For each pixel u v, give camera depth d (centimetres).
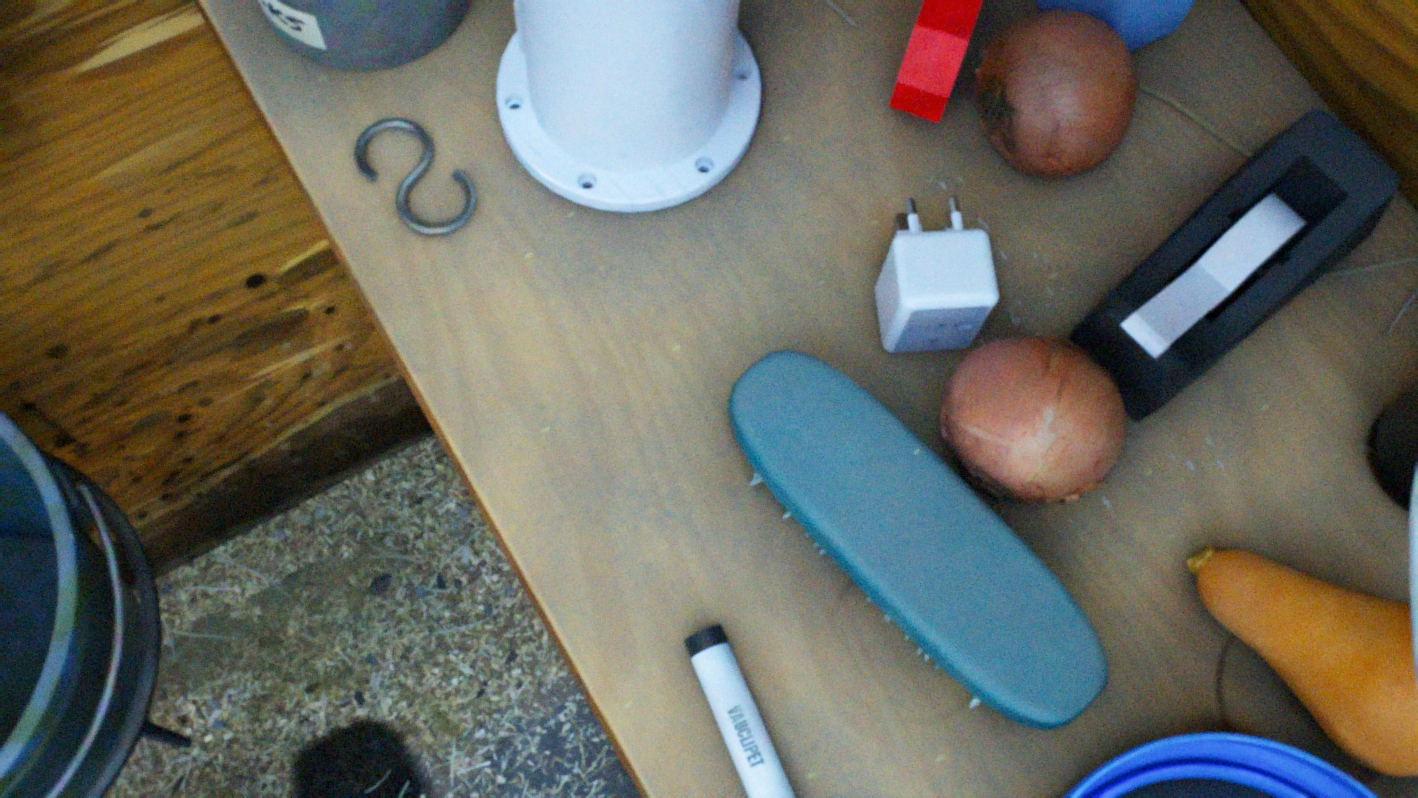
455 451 59.6
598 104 58.4
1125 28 64.9
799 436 55.3
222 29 66.3
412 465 148.4
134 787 135.9
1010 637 52.9
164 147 84.9
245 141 88.7
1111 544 59.6
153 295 98.1
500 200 63.9
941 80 62.3
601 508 59.0
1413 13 60.8
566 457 59.7
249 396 119.2
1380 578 59.6
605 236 63.5
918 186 65.2
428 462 148.6
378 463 148.1
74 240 87.9
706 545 58.7
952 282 57.4
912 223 59.0
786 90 66.7
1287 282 59.5
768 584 58.2
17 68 72.9
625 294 62.5
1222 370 62.7
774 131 65.9
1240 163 66.6
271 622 142.2
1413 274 65.0
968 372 55.9
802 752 55.9
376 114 65.1
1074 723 56.8
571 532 58.6
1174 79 68.1
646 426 60.4
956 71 61.9
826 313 62.7
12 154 78.2
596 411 60.5
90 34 73.6
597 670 56.6
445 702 140.3
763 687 56.7
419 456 148.8
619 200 63.0
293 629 142.1
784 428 55.3
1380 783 56.6
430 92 65.7
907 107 64.4
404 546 145.6
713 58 57.8
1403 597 59.4
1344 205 59.5
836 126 66.2
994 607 53.2
